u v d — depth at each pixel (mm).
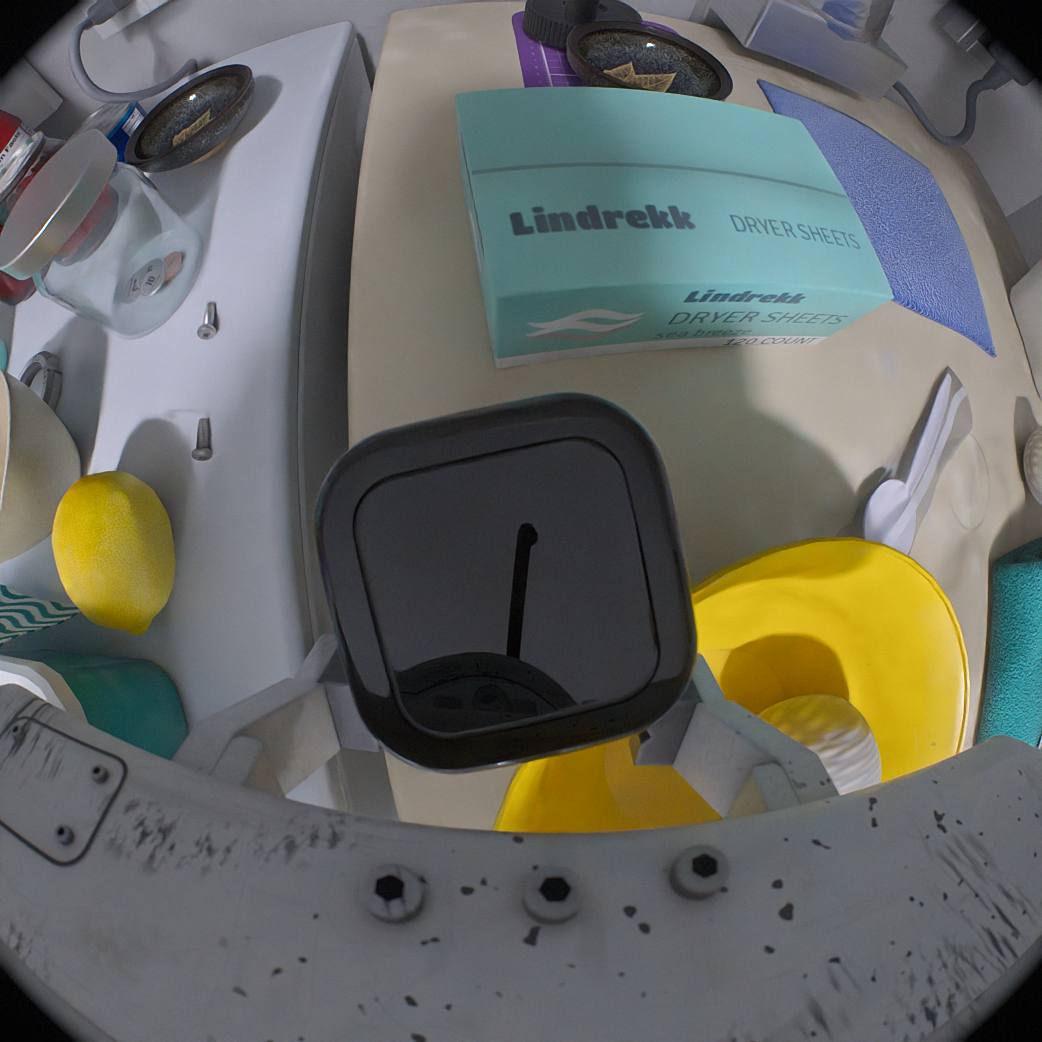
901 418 191
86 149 74
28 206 72
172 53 154
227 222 176
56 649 166
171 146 161
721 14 170
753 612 160
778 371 187
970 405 195
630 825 172
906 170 196
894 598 120
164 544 148
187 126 161
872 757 114
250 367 176
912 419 191
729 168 125
